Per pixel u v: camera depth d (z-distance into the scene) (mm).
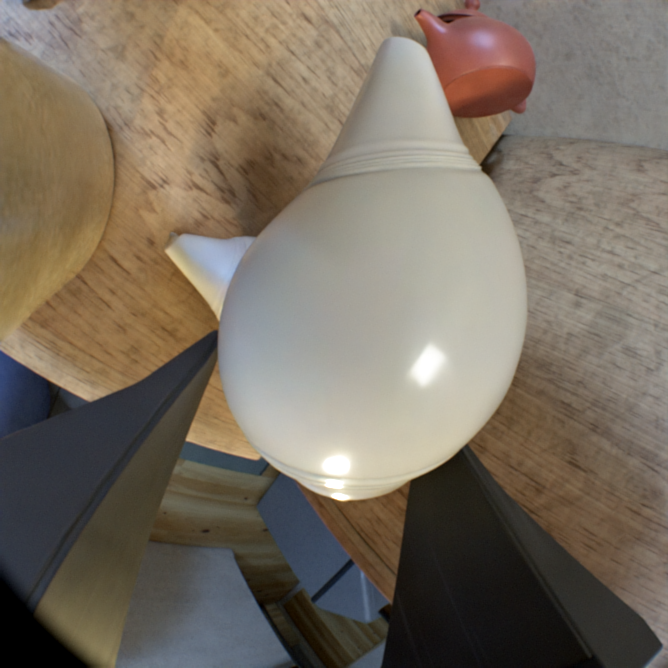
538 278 198
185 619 641
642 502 92
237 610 865
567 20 161
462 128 240
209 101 123
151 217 123
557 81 215
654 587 62
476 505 53
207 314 155
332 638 1402
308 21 137
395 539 145
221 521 1181
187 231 137
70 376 107
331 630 1457
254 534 1354
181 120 118
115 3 73
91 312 112
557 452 133
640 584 67
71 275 84
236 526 1253
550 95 232
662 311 137
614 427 123
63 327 102
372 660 1186
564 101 227
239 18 114
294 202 51
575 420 137
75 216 65
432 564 52
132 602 547
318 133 166
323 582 894
